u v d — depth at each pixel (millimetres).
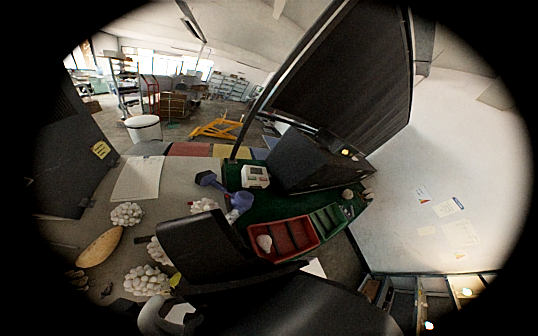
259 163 673
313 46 123
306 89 302
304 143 431
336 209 618
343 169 493
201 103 3053
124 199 171
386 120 580
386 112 480
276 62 2257
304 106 389
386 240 829
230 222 271
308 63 189
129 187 206
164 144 626
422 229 517
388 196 994
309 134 523
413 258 431
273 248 322
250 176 478
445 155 421
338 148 386
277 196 544
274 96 311
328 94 335
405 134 777
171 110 1459
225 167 533
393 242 740
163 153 574
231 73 3554
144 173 276
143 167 286
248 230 309
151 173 296
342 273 755
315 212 495
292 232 401
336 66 198
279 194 559
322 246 1070
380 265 703
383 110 463
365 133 692
